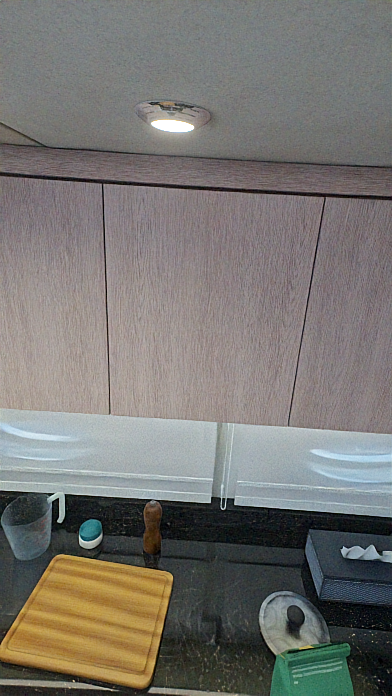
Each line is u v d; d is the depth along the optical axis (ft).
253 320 2.264
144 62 0.891
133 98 1.141
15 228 2.123
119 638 2.573
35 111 1.355
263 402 2.455
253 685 2.413
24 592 2.906
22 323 2.318
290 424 2.506
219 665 2.505
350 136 1.416
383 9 0.643
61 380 2.446
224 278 2.182
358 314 2.231
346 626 2.805
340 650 2.063
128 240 2.124
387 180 1.979
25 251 2.165
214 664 2.508
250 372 2.384
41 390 2.476
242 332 2.293
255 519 3.595
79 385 2.454
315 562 3.089
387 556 2.935
